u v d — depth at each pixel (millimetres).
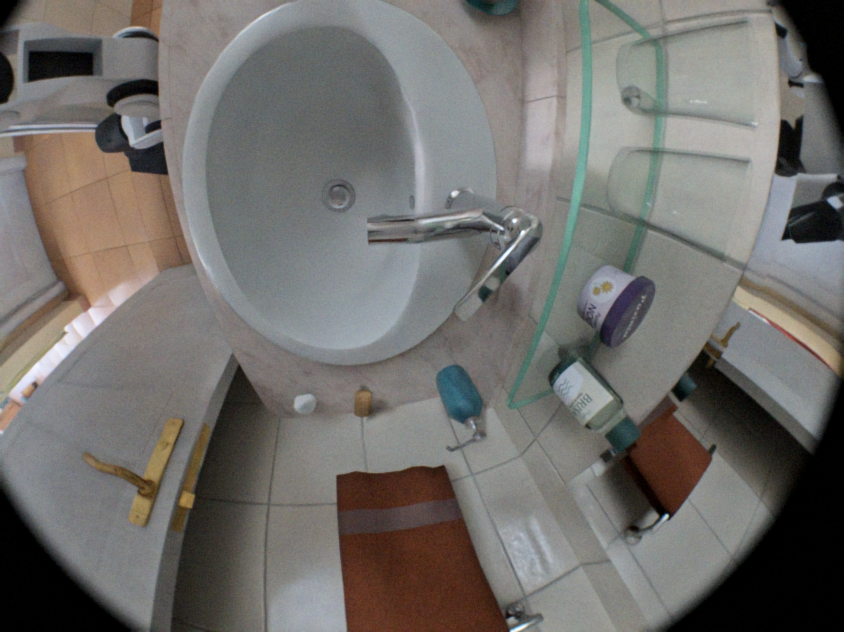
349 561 168
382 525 220
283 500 285
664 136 124
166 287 756
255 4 165
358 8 182
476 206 229
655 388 143
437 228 204
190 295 674
